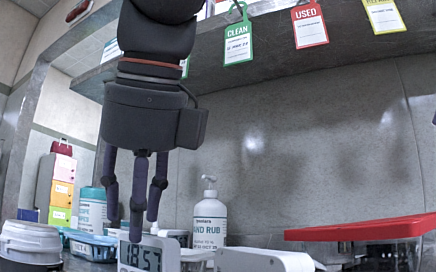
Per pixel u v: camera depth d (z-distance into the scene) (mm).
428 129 437
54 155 2707
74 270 326
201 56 571
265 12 419
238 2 419
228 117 685
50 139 3074
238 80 669
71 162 2872
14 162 1482
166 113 220
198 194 658
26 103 1619
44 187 2650
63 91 3344
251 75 643
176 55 225
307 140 568
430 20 376
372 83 527
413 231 134
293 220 528
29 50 2032
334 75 579
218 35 501
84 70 3366
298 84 618
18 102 1676
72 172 2863
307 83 607
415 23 395
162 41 216
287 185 559
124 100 207
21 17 2052
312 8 348
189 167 696
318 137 557
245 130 650
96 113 3888
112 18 1439
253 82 676
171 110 223
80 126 3576
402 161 451
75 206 3277
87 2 1431
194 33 240
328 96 572
